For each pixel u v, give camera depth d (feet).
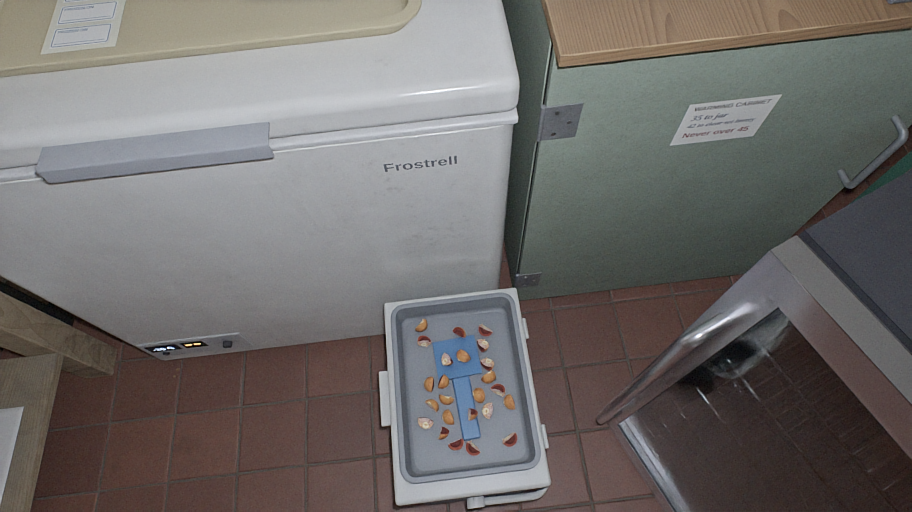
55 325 3.870
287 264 3.118
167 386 4.395
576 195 3.056
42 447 3.621
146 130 2.026
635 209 3.277
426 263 3.312
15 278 2.908
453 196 2.680
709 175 3.027
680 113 2.513
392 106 2.054
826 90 2.485
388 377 3.276
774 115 2.608
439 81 2.035
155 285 3.164
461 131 2.248
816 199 3.429
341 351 4.474
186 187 2.373
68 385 4.429
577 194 3.047
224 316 3.684
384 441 4.143
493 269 3.512
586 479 3.983
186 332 3.861
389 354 3.331
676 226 3.543
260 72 2.088
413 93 2.030
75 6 2.271
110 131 2.014
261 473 4.074
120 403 4.347
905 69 2.418
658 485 3.716
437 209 2.771
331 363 4.432
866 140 2.893
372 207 2.685
